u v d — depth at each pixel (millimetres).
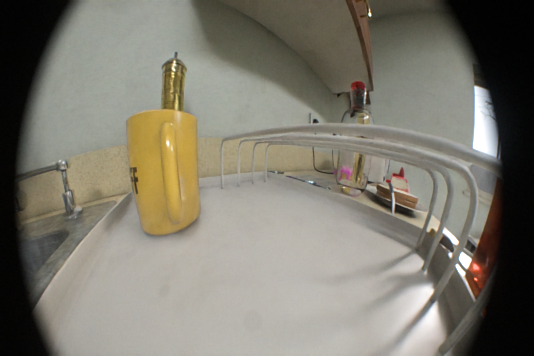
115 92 138
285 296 63
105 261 51
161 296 51
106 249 60
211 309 53
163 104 170
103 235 66
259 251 97
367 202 229
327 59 422
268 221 141
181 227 106
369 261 78
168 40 178
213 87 295
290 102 490
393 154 73
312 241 109
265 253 95
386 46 561
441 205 415
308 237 114
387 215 120
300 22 272
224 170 364
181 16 168
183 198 104
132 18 94
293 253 95
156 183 82
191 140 105
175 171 65
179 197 69
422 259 58
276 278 74
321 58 429
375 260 77
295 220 145
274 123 463
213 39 245
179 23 174
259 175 333
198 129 304
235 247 99
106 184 162
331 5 175
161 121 74
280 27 310
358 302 51
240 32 280
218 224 128
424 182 568
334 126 59
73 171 93
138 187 77
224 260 85
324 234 118
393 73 612
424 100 422
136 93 175
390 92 705
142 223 88
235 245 101
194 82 259
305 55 440
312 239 111
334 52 363
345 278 69
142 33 129
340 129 56
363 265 75
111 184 171
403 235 98
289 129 87
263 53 351
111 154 160
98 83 100
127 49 121
